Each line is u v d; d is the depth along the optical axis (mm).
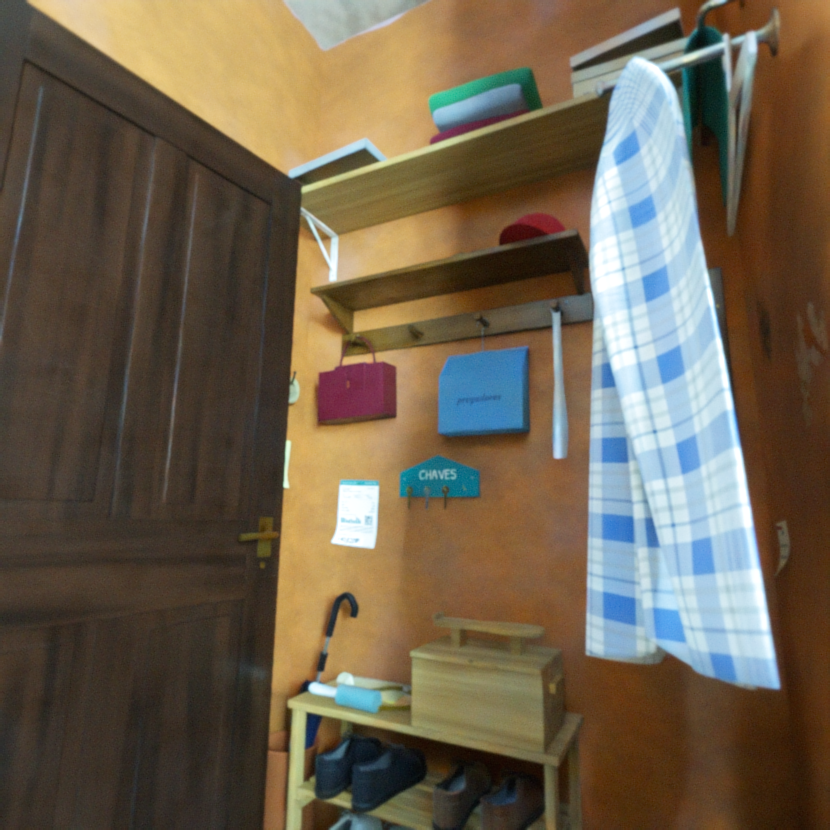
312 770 1522
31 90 1086
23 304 1034
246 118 1739
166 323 1267
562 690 1264
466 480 1553
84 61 1168
